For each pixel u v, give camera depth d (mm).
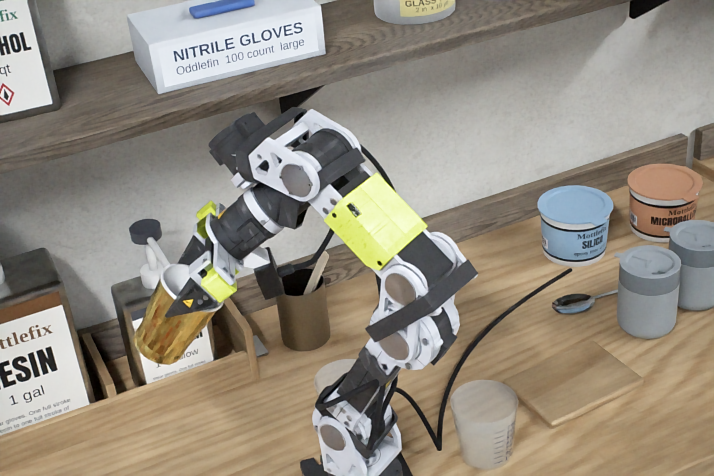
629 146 1951
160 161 1567
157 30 1339
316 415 1297
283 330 1634
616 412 1464
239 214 1174
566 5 1470
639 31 1841
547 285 1715
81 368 1474
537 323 1644
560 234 1733
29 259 1455
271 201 1164
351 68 1371
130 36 1465
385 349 1146
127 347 1526
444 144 1772
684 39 1892
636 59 1866
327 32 1461
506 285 1734
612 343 1588
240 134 1160
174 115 1296
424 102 1718
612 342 1590
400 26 1457
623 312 1582
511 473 1386
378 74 1658
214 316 1700
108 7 1434
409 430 1470
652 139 1968
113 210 1570
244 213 1170
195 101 1311
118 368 1625
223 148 1165
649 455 1392
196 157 1589
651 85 1908
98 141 1270
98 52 1456
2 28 1250
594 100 1867
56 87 1311
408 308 1092
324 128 1133
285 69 1369
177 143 1566
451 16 1471
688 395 1480
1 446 1452
